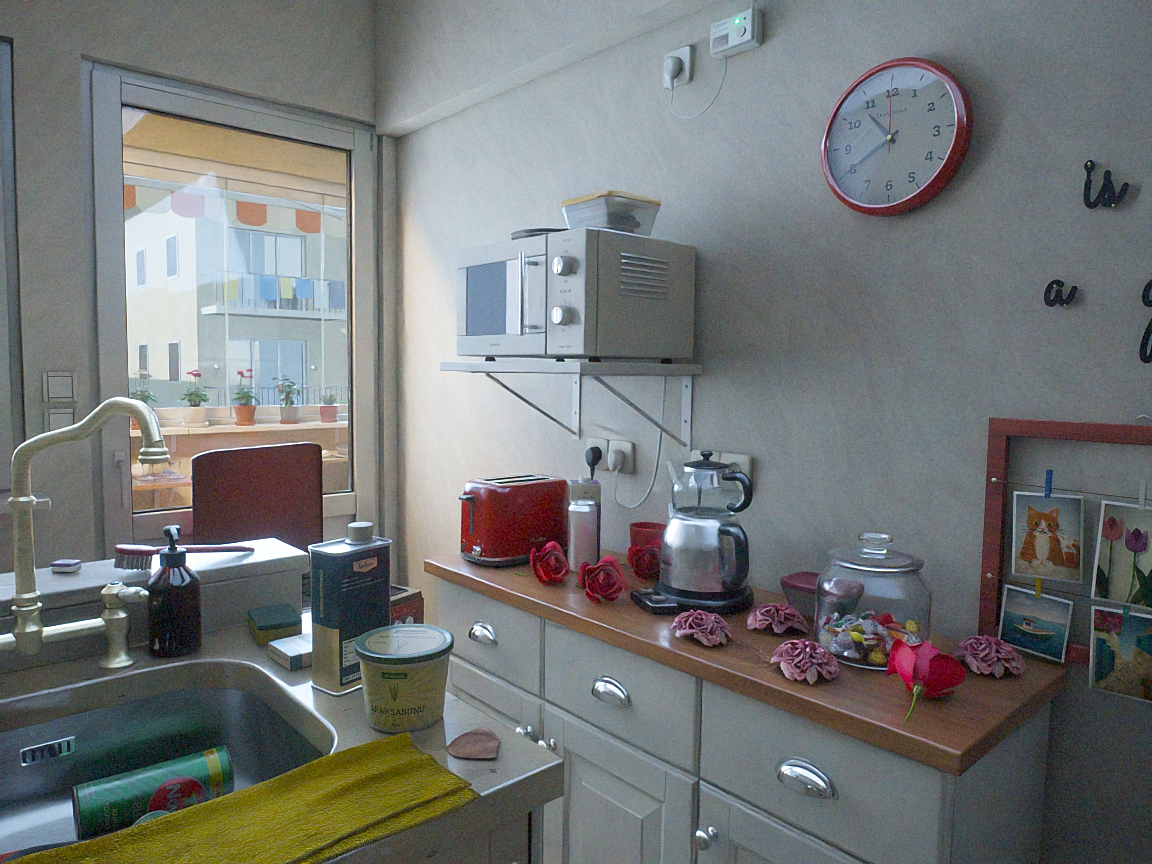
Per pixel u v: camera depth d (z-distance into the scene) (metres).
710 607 1.441
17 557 0.979
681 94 1.754
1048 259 1.218
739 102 1.638
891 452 1.424
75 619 1.082
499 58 2.118
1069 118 1.187
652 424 1.862
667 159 1.793
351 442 2.709
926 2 1.340
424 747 0.850
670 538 1.496
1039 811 1.226
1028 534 1.232
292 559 1.290
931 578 1.378
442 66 2.328
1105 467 1.172
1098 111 1.158
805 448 1.557
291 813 0.708
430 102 2.385
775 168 1.581
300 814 0.706
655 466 1.829
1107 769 1.184
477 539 1.786
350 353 2.687
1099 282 1.167
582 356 1.585
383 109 2.603
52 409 2.073
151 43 2.178
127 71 2.173
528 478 1.892
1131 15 1.120
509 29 2.080
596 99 1.958
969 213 1.304
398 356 2.753
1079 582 1.180
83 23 2.065
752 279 1.634
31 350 2.039
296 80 2.460
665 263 1.644
